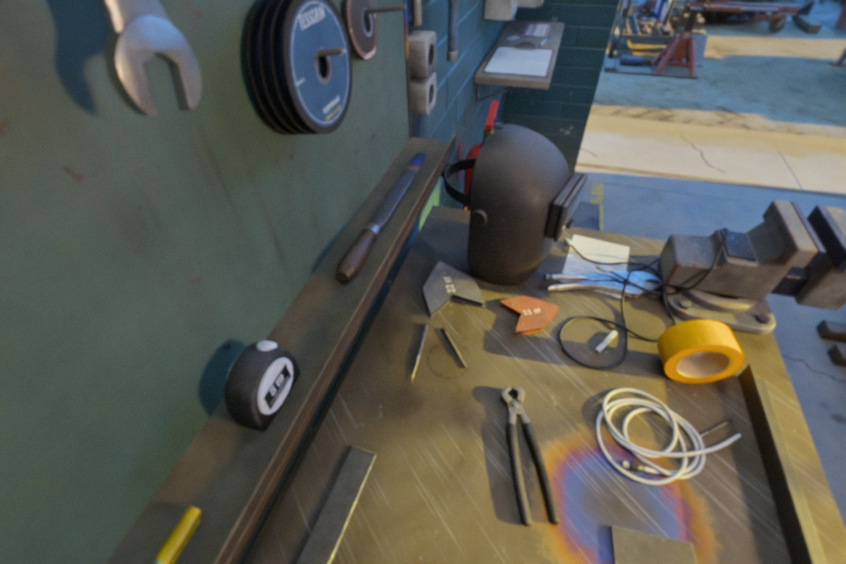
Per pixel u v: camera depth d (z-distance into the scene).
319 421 0.749
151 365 0.331
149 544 0.334
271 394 0.387
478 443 0.651
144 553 0.329
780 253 0.720
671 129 3.283
